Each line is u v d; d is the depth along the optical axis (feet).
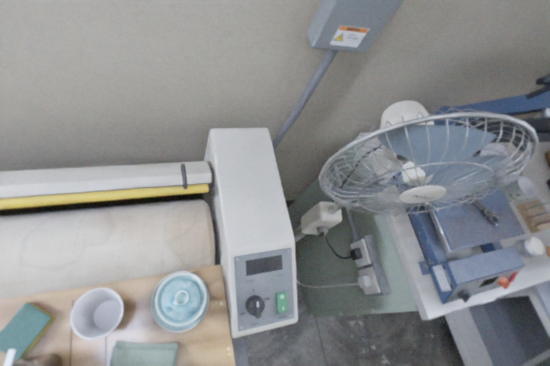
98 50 1.890
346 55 2.403
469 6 2.191
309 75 2.533
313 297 5.011
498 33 2.529
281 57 2.280
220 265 2.313
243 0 1.791
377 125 3.603
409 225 3.175
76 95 2.190
